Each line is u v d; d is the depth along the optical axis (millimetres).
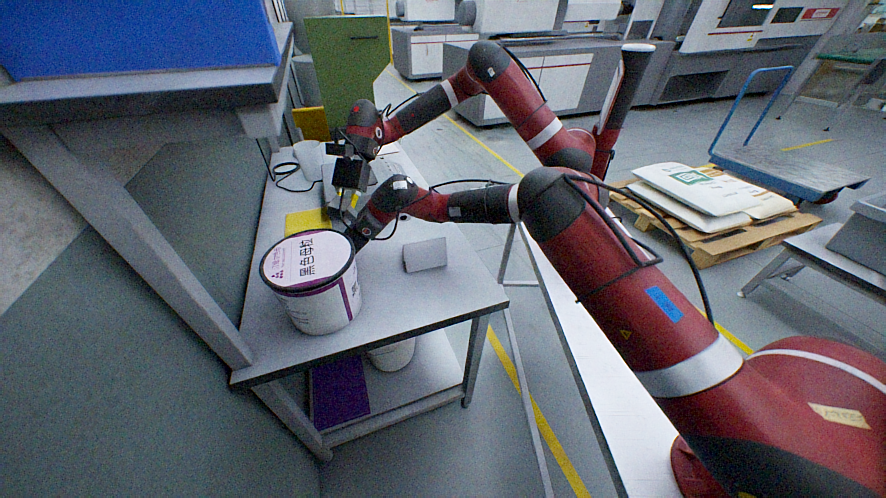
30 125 279
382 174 1159
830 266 1421
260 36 374
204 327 537
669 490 540
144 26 336
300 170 1407
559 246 402
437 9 6158
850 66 6922
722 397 295
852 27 6803
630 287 344
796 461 269
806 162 2557
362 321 738
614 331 360
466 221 737
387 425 1142
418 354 1320
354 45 1814
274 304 782
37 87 309
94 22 322
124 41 338
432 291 812
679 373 314
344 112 2033
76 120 287
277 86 353
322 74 1853
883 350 1332
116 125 322
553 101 4126
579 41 4369
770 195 2205
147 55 351
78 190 346
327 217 1084
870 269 1384
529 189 438
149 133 336
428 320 738
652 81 4487
